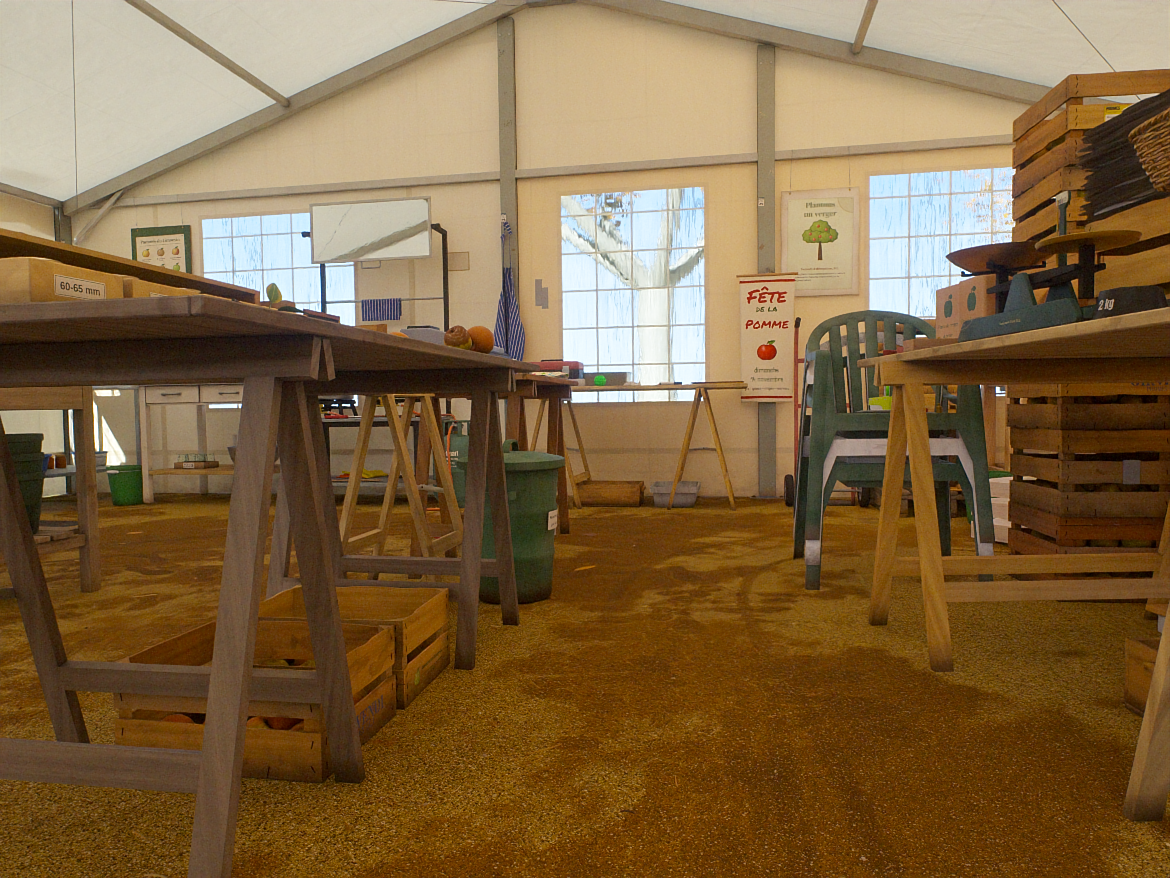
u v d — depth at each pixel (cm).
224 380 110.5
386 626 160.5
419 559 228.2
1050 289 166.5
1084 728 150.8
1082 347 158.1
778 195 523.9
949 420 260.1
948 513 305.4
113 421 626.3
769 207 520.2
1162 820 117.5
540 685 178.5
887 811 121.3
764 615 235.0
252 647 102.4
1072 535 244.3
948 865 106.9
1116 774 132.2
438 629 193.2
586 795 127.6
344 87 568.1
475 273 565.6
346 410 589.0
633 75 537.9
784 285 518.0
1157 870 105.1
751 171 526.3
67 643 216.6
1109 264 169.6
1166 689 110.8
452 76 562.0
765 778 132.5
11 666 197.4
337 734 130.5
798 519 320.4
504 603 226.6
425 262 572.4
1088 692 169.4
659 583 279.4
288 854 111.9
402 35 551.2
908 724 153.9
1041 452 502.4
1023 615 230.9
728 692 172.4
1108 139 168.3
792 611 239.1
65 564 330.8
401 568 229.8
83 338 109.3
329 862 109.7
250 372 108.6
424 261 572.5
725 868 106.9
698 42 529.4
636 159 540.1
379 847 113.3
